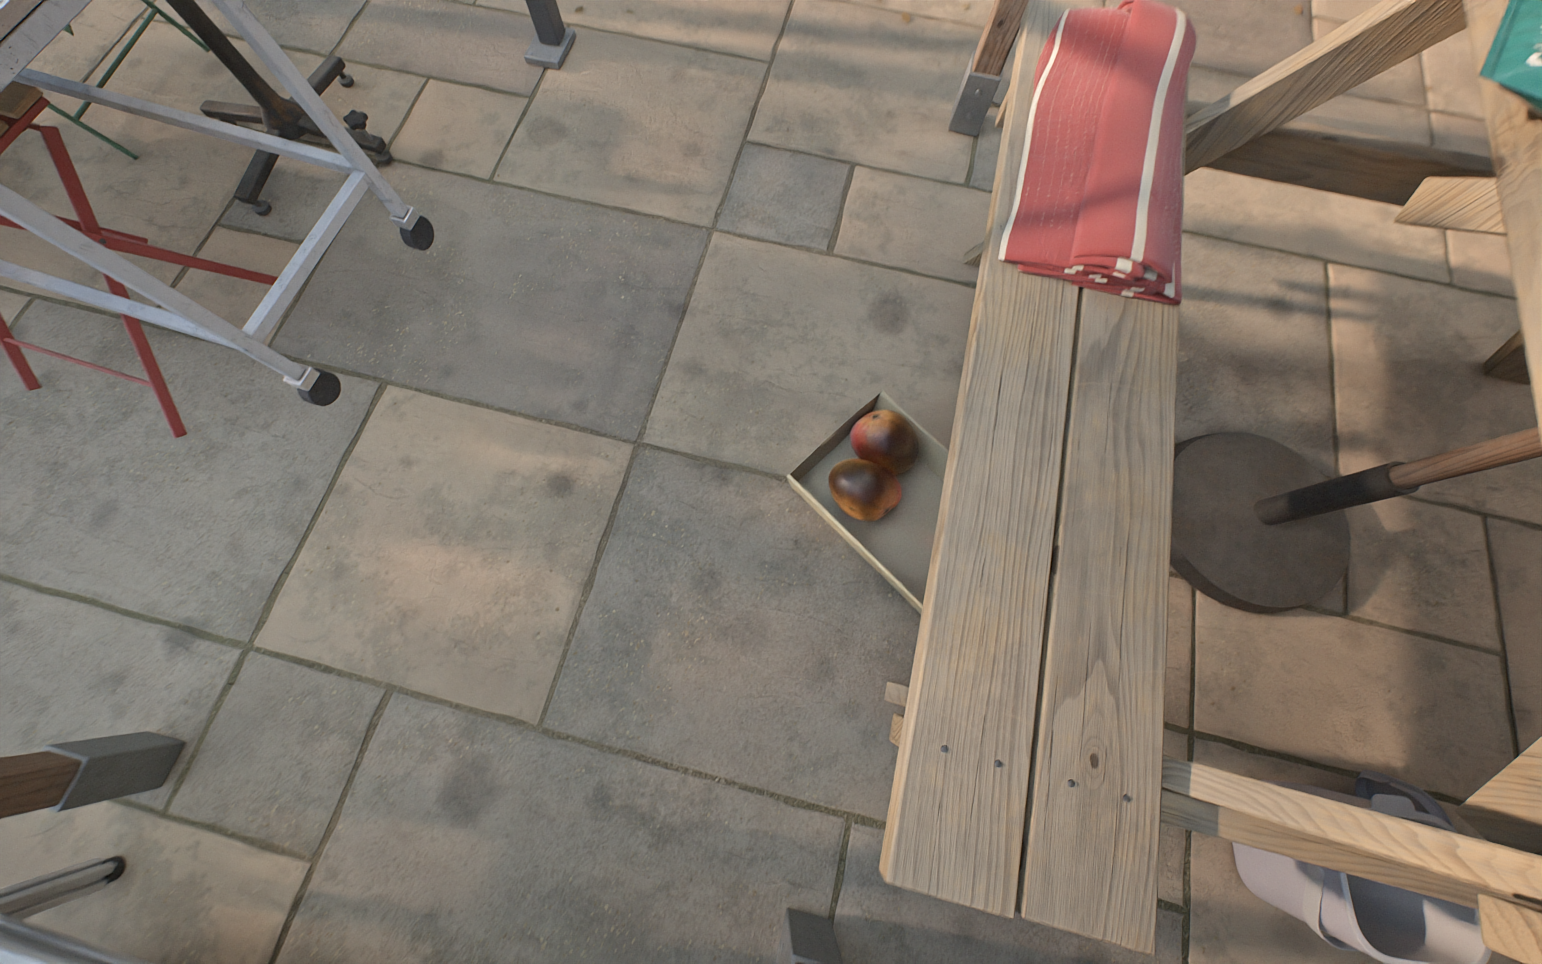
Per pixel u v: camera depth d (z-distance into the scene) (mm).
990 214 828
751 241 1319
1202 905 927
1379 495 854
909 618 1062
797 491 1108
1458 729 1012
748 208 1348
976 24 1550
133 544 1092
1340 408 1203
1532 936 368
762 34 1528
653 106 1445
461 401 1194
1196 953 907
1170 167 777
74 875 862
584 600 1071
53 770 805
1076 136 815
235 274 1145
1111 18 853
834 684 1026
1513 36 460
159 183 1356
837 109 1446
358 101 1441
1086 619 633
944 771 584
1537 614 1075
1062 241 758
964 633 626
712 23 1539
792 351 1233
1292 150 925
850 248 1315
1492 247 1336
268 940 899
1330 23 1560
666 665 1033
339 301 1259
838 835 953
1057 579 647
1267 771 989
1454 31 711
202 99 1439
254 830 946
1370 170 924
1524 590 1089
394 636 1044
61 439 1156
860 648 1045
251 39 768
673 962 897
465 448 1157
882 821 963
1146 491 679
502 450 1156
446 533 1104
